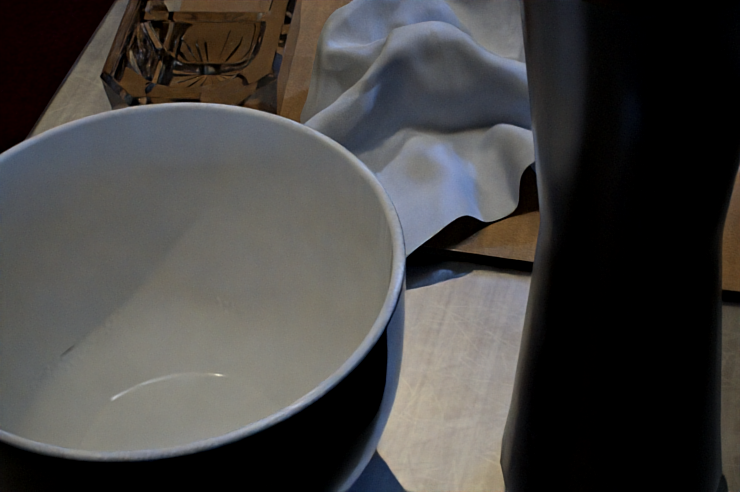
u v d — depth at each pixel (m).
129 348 0.445
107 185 0.432
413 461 0.430
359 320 0.420
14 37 2.163
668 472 0.387
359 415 0.365
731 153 0.330
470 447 0.432
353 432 0.366
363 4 0.528
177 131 0.426
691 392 0.375
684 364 0.367
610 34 0.301
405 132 0.518
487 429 0.436
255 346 0.444
